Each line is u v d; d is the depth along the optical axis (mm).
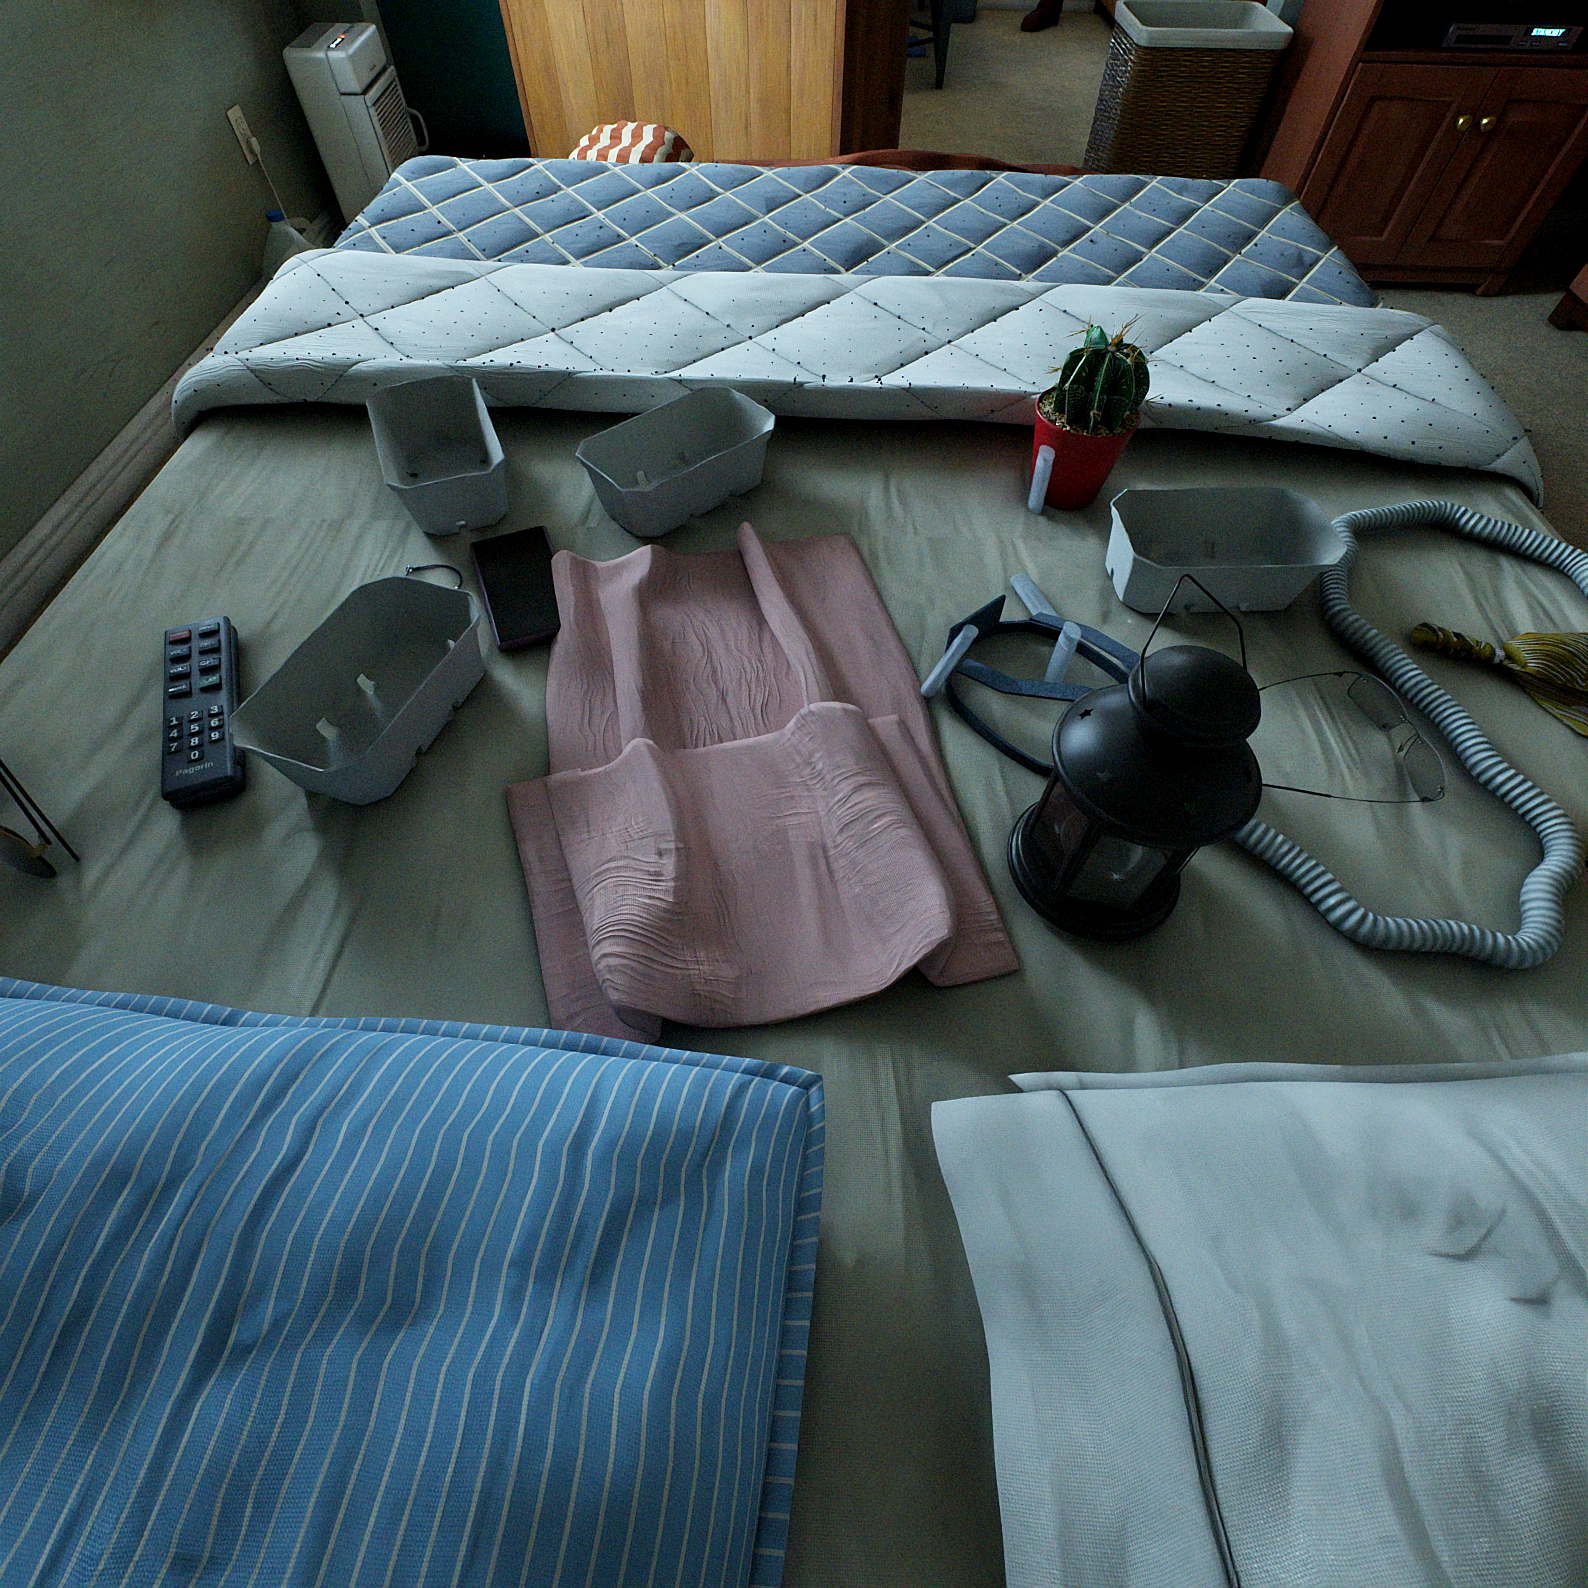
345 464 861
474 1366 303
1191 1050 512
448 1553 272
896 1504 384
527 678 687
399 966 535
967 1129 437
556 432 903
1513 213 2352
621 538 797
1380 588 768
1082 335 990
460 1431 290
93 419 1773
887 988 513
